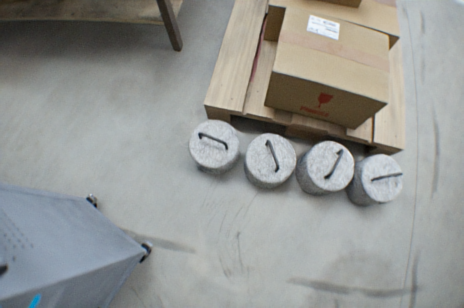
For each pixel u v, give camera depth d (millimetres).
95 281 578
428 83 1117
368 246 929
